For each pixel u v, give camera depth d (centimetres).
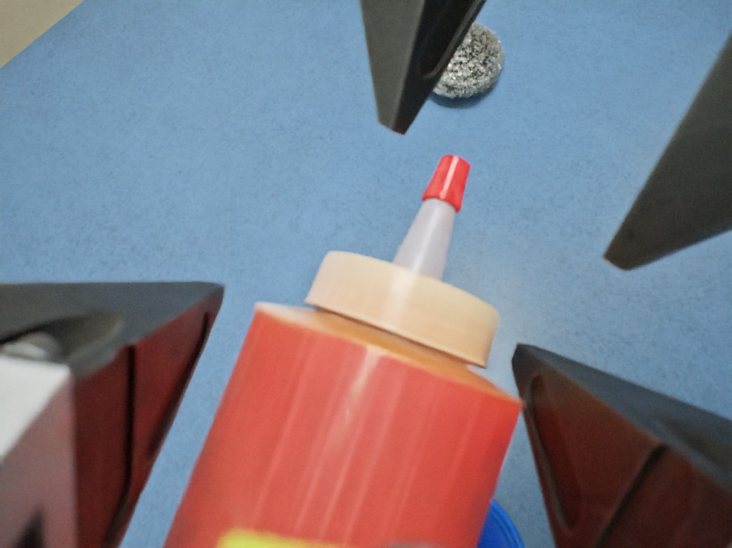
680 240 7.6
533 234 39.4
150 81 48.7
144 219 41.2
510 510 30.4
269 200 41.7
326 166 43.2
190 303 8.5
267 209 41.3
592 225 39.6
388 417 8.6
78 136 45.7
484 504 9.7
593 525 7.4
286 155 43.9
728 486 5.4
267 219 40.8
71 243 40.3
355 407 8.6
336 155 43.7
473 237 39.5
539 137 44.0
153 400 7.2
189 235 40.4
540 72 47.7
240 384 9.9
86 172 43.7
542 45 49.4
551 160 42.8
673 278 37.3
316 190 42.1
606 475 7.3
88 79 49.1
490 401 9.2
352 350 8.8
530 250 38.8
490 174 42.3
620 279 37.4
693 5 51.6
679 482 6.1
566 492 8.4
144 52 50.7
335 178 42.6
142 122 46.3
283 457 8.7
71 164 44.2
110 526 6.7
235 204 41.6
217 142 44.9
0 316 5.9
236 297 37.7
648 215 7.8
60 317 6.3
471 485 9.2
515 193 41.3
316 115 46.0
